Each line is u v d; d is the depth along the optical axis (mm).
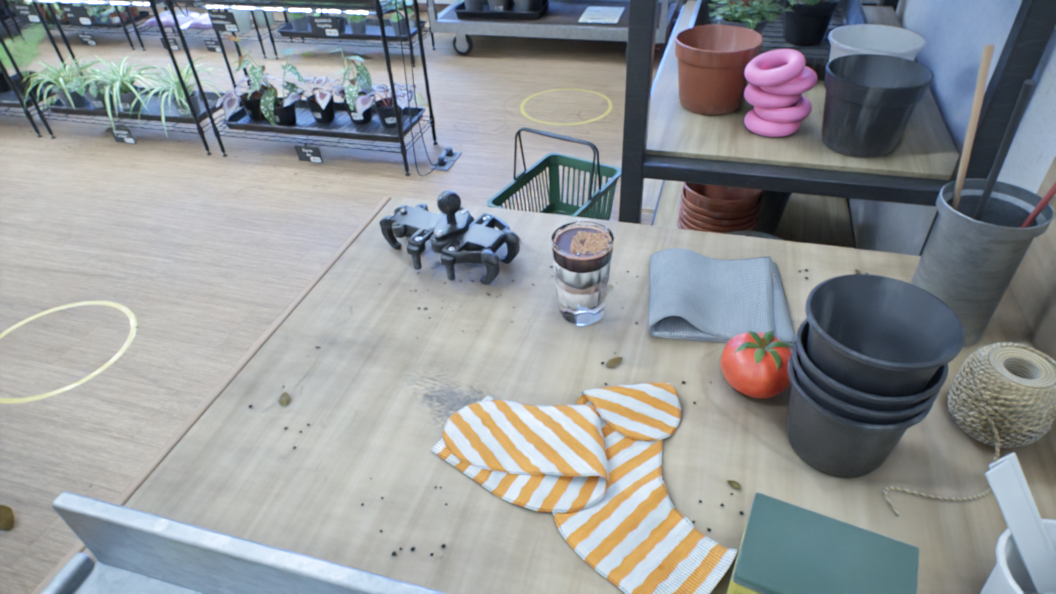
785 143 891
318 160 2871
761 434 511
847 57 864
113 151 3112
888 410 418
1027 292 599
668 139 916
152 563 418
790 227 1419
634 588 418
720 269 668
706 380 558
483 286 674
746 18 1078
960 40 966
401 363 591
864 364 401
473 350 600
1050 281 563
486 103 3361
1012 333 586
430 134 3102
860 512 455
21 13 2825
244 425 542
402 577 433
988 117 728
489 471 493
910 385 406
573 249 573
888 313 458
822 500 464
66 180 2899
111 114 3072
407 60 3921
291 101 2915
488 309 645
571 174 2737
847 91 801
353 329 630
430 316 640
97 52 4310
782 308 618
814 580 376
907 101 786
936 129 904
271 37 3959
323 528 464
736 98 956
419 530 460
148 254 2408
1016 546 380
